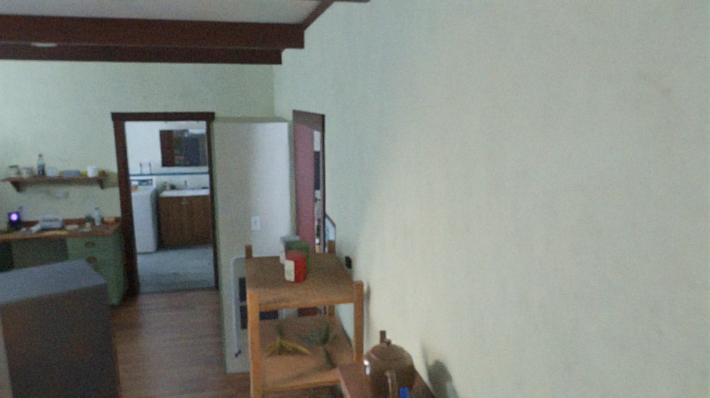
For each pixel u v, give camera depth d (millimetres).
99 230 5437
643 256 593
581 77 685
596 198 666
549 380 788
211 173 5961
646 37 574
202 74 5744
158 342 4898
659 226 568
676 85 538
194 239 8179
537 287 809
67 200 5688
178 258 7483
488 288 970
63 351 2616
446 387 1197
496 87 907
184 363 4509
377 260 1754
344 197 2255
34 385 2554
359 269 2029
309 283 2042
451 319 1150
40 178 5403
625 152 613
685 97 528
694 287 528
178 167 8288
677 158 541
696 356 529
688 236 532
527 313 841
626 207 615
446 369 1192
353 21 1944
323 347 2141
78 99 5515
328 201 2663
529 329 837
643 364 600
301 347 2154
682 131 534
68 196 5682
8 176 5510
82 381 2698
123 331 5129
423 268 1313
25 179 5371
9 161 5484
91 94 5534
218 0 2487
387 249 1629
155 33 3075
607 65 636
